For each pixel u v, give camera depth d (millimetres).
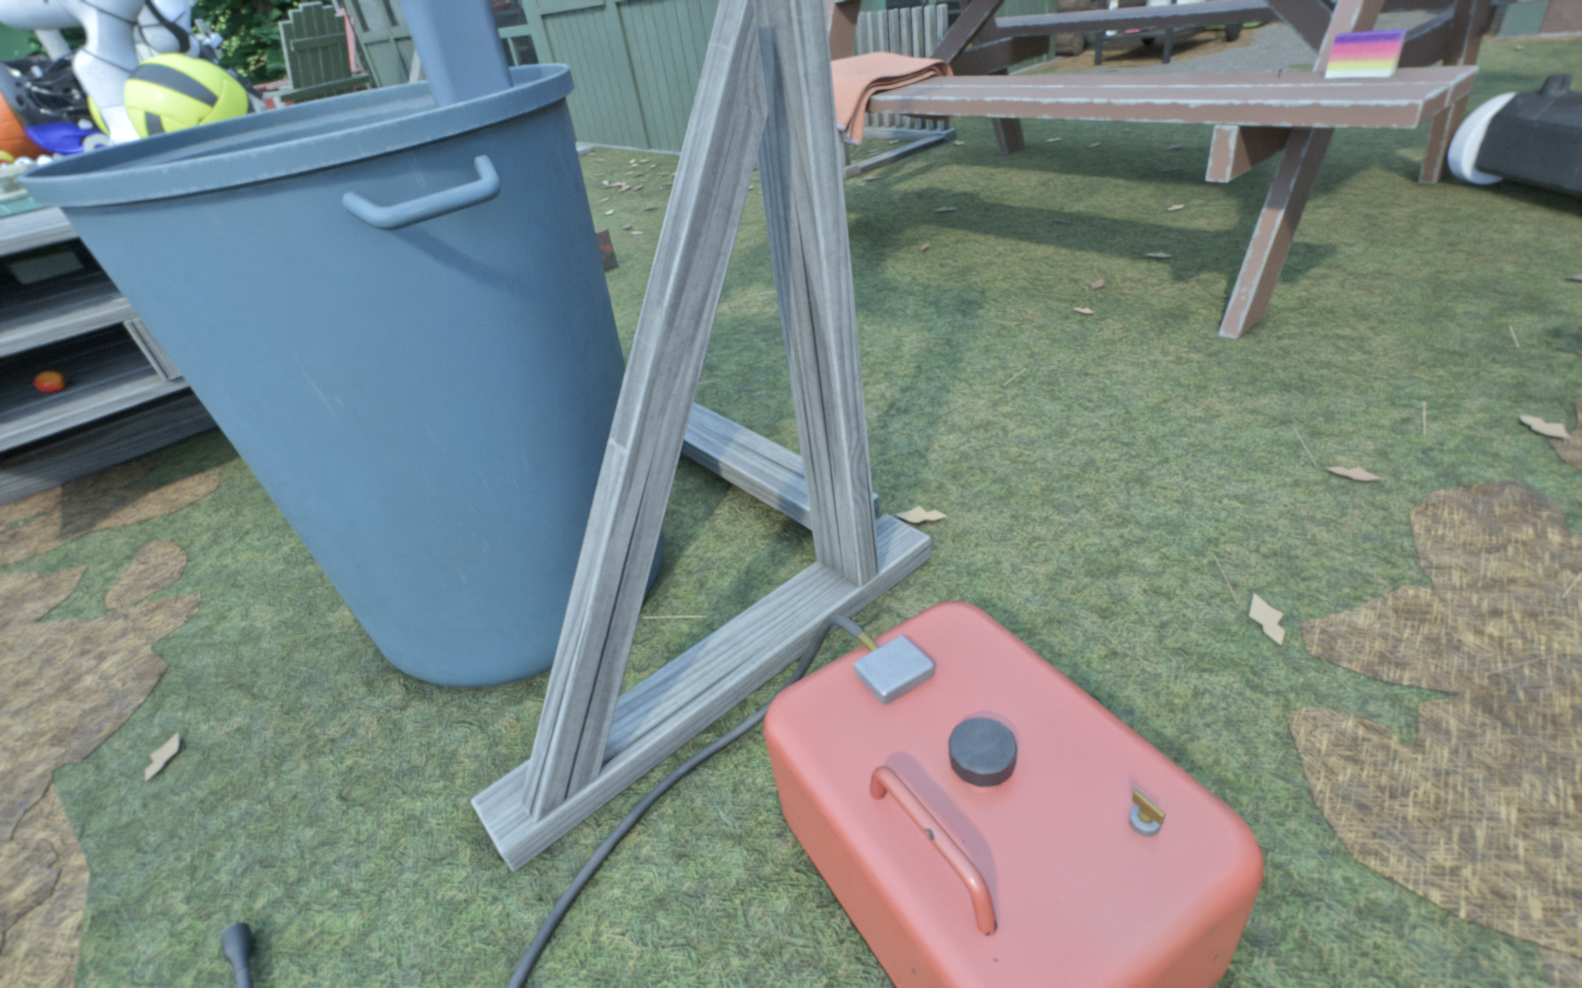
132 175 605
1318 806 725
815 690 714
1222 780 762
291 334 700
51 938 811
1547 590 893
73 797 966
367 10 6573
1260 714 816
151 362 1456
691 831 803
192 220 636
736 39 626
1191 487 1144
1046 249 2045
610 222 2968
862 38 3372
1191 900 518
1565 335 1333
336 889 806
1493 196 1891
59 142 2073
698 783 850
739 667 930
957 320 1753
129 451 1791
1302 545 1011
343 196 651
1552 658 819
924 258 2121
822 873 718
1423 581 932
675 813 823
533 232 783
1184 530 1069
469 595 910
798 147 719
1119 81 1523
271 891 815
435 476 813
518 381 817
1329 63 1262
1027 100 1514
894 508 1210
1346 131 2537
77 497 1666
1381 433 1183
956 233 2258
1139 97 1371
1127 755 611
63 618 1296
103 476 1736
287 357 713
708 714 902
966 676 701
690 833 801
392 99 1045
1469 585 915
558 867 790
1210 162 1311
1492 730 763
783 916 716
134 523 1536
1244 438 1224
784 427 1468
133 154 877
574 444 904
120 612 1283
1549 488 1032
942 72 1955
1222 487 1133
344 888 805
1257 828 718
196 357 737
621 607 764
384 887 800
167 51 1922
